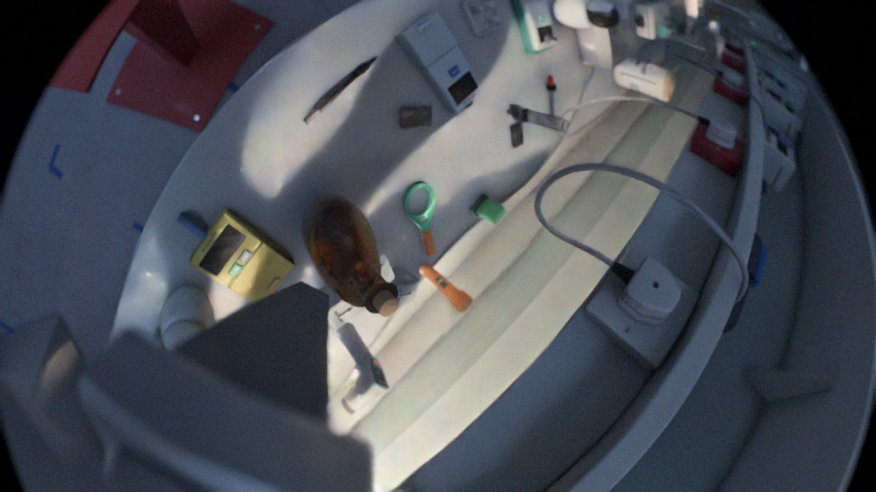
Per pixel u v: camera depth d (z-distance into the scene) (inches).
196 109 19.82
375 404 22.41
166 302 8.17
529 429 8.52
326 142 10.54
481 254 22.79
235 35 15.54
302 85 7.92
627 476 12.66
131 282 7.18
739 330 11.25
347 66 8.38
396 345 23.32
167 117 17.14
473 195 19.01
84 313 18.51
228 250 9.75
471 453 9.06
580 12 8.46
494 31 10.11
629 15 9.95
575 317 9.15
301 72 7.45
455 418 19.61
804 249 6.99
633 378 7.45
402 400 22.07
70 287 14.42
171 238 8.00
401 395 22.28
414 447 20.09
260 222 10.94
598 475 5.60
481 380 19.83
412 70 10.14
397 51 8.96
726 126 5.44
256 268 11.30
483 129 15.35
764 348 9.43
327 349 2.17
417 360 22.03
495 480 8.31
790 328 7.87
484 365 20.15
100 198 14.69
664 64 20.08
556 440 7.96
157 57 9.27
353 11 6.32
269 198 10.53
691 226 7.70
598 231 19.47
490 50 11.11
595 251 7.83
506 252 21.80
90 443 15.05
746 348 10.54
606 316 7.66
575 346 8.81
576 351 8.73
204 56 14.87
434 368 21.87
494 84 13.15
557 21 10.76
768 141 5.74
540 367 9.13
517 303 20.70
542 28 10.01
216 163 7.76
